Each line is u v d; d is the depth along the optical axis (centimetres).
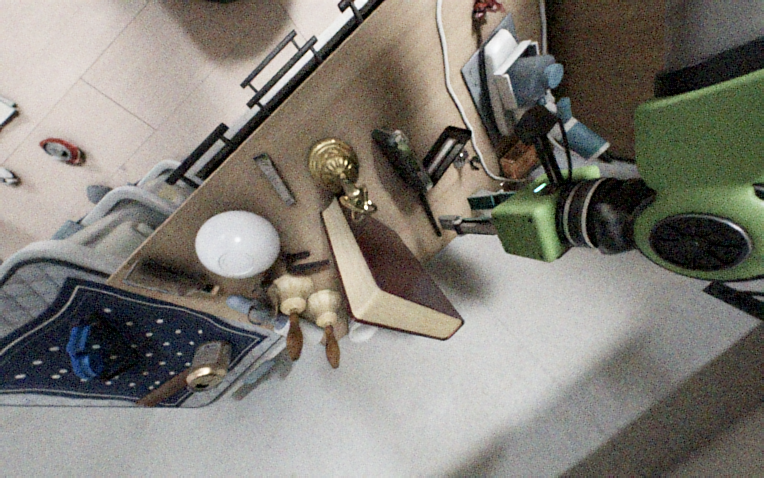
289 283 42.3
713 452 21.8
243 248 28.6
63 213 82.0
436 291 32.4
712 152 11.1
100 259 35.7
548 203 19.9
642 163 13.5
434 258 59.9
